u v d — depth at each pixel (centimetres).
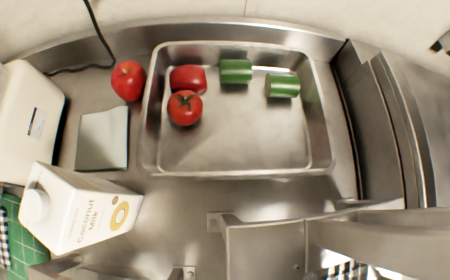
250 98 37.7
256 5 31.1
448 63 32.9
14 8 17.1
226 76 34.4
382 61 27.7
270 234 16.9
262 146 35.0
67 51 32.4
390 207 18.3
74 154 31.9
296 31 33.9
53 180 12.7
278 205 32.3
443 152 21.8
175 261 28.2
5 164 17.4
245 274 15.6
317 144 33.0
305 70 36.2
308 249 16.6
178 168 32.8
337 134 37.2
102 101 35.6
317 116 32.9
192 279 27.1
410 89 25.0
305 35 34.7
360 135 36.5
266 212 31.8
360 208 18.2
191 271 27.5
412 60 38.3
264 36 36.0
